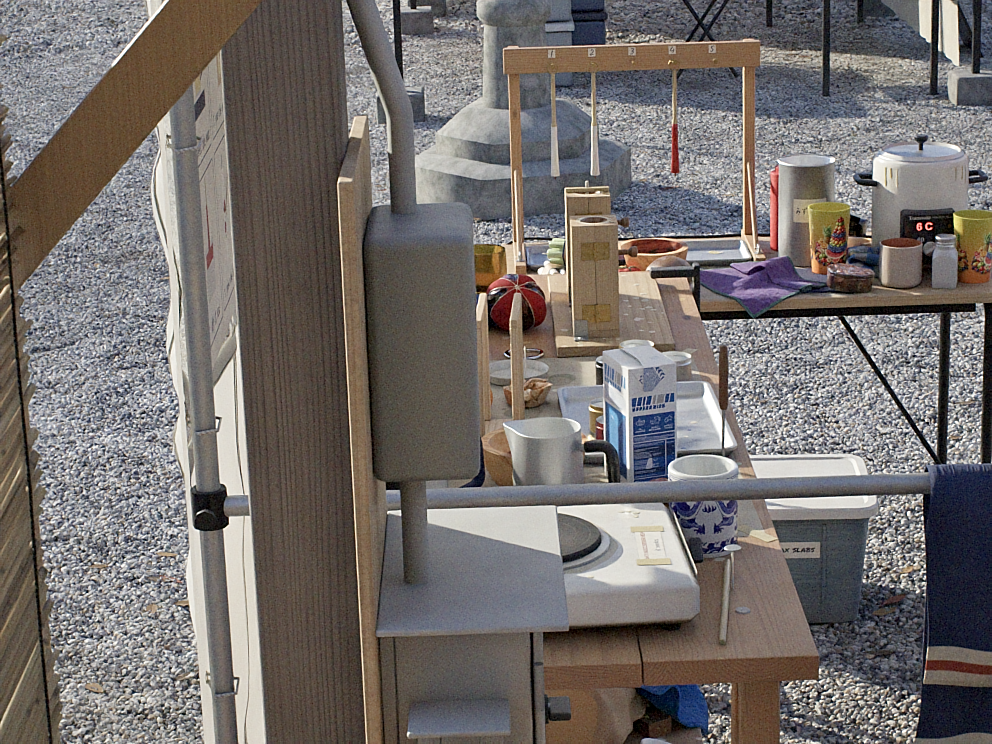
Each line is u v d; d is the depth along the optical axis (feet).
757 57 15.024
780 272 14.397
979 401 19.686
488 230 25.939
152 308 23.147
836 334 21.572
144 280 24.265
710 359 11.825
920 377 20.264
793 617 8.630
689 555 8.730
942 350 15.788
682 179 28.112
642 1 42.466
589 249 11.914
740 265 14.704
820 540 14.912
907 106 32.229
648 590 8.436
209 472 7.784
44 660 4.396
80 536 17.154
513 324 10.255
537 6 26.684
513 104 15.142
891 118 31.459
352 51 38.273
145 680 14.660
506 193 26.385
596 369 11.412
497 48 26.861
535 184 26.430
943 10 33.835
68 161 4.260
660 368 9.812
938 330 21.579
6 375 4.166
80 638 15.304
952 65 35.347
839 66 35.513
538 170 26.475
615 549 8.752
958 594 7.895
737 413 19.392
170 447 19.038
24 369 4.345
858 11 39.337
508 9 26.605
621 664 8.287
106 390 20.585
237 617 9.825
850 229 15.465
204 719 8.098
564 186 26.513
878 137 30.290
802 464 15.648
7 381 4.178
